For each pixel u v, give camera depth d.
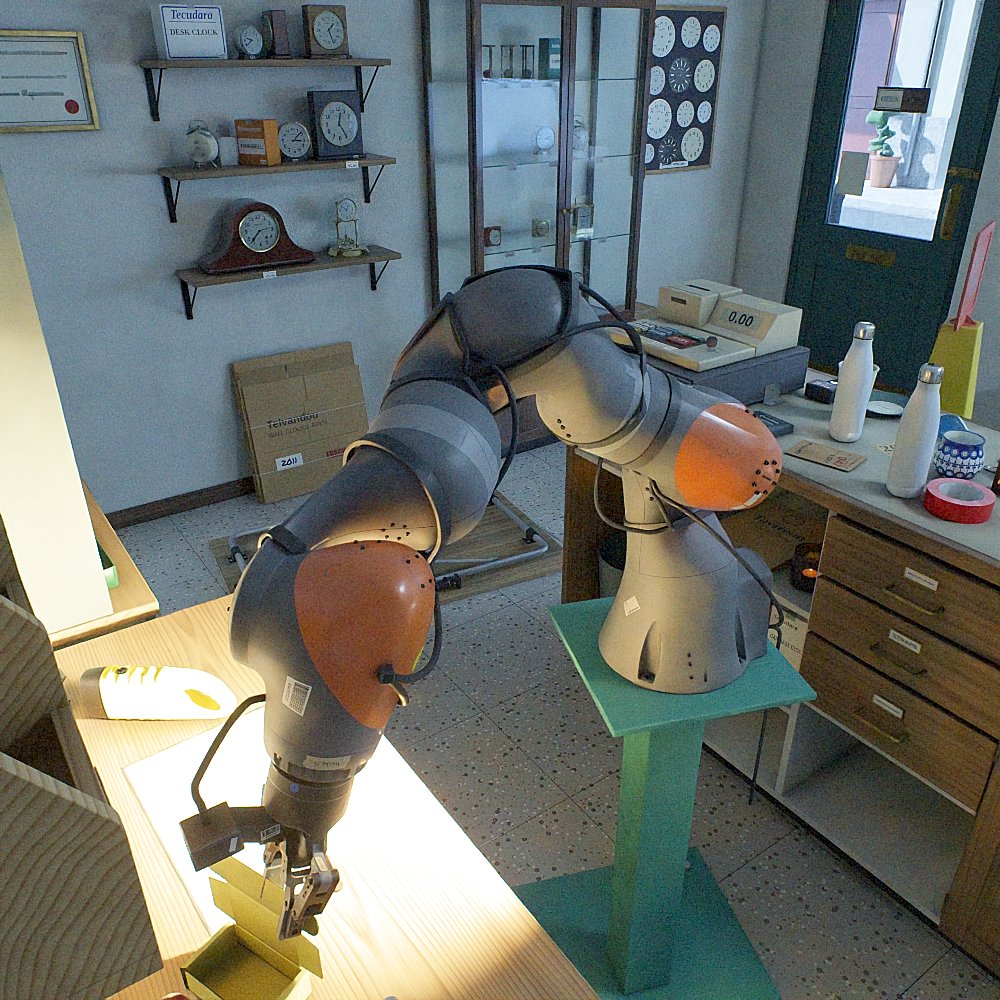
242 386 3.518
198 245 3.266
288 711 0.694
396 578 0.670
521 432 4.044
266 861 0.809
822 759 2.170
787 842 2.112
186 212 3.198
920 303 4.176
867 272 4.360
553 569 3.192
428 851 0.989
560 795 2.246
